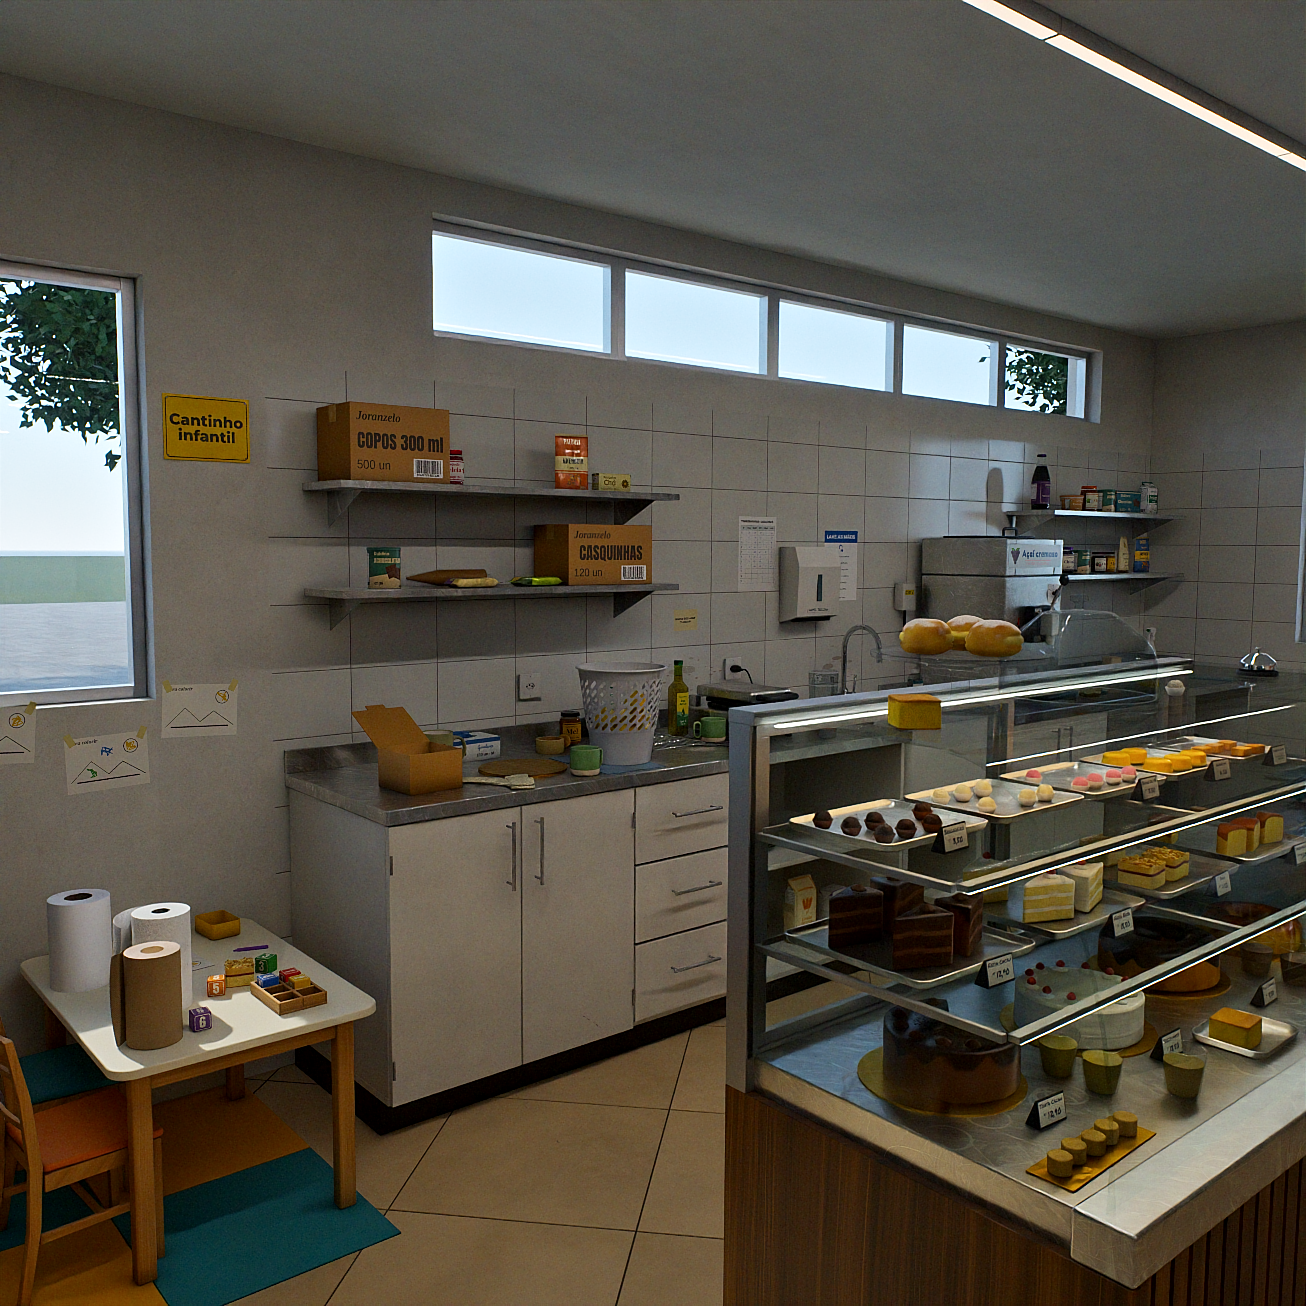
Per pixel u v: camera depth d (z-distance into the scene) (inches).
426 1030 124.40
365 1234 106.74
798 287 187.79
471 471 152.04
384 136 132.84
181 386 128.24
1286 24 103.24
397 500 145.64
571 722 158.23
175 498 128.66
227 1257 103.19
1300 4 99.43
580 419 162.45
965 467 219.11
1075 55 106.25
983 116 125.67
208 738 132.78
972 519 221.62
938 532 215.28
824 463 194.52
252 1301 97.54
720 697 166.62
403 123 128.70
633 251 166.27
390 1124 125.61
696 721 168.92
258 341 133.26
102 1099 107.63
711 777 148.32
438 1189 114.63
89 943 112.00
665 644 175.17
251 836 136.76
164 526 128.12
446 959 125.36
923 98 120.72
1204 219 164.55
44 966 118.64
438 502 149.30
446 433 138.28
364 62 112.45
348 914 128.04
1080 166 141.97
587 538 152.69
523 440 156.77
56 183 119.07
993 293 213.24
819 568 189.00
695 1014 153.30
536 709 161.13
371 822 122.63
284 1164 118.70
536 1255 104.06
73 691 126.16
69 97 119.28
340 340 139.47
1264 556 244.66
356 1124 127.38
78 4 100.65
